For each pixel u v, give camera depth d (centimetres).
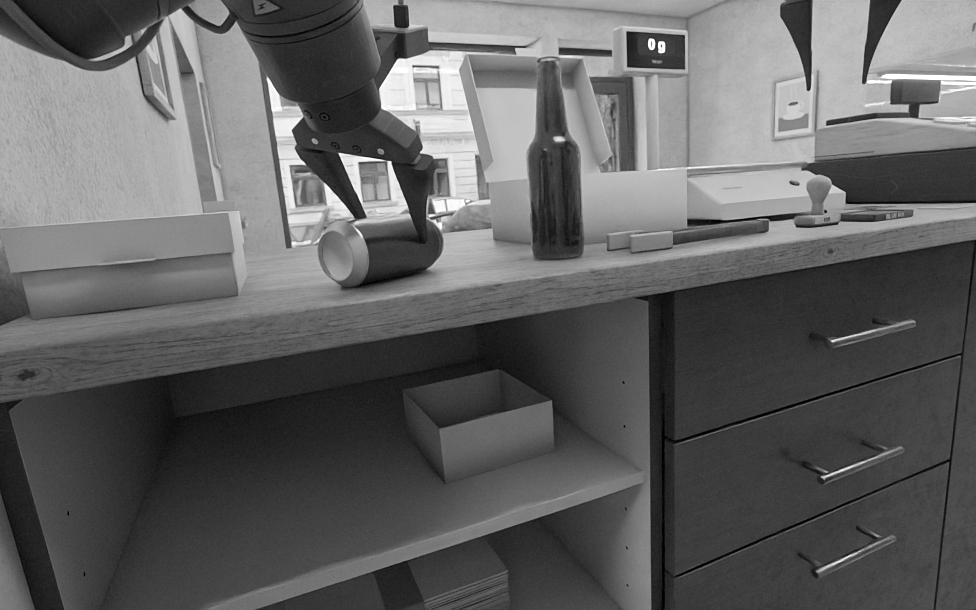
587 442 75.2
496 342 105.4
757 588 74.9
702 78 549.1
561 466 69.2
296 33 32.7
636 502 69.2
